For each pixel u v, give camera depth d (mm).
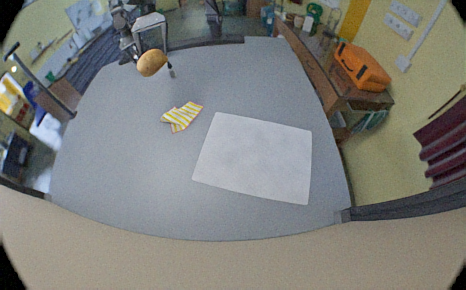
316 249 189
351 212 324
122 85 639
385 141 771
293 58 696
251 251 241
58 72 987
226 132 484
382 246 105
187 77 623
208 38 734
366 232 183
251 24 2751
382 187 786
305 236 297
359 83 636
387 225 164
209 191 405
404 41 404
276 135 478
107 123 524
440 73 231
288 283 104
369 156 952
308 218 364
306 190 397
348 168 1243
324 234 271
